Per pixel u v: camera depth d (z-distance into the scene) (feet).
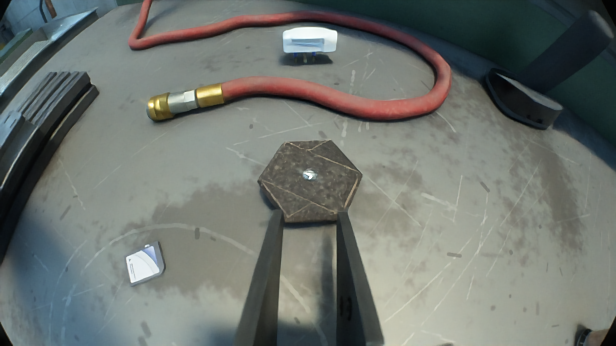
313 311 0.425
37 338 0.286
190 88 0.758
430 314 0.411
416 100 0.652
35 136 0.495
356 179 0.503
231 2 1.200
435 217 0.525
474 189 0.563
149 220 0.512
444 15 0.900
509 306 0.395
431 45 0.952
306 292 0.445
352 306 0.220
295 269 0.469
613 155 0.669
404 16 1.004
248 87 0.681
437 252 0.481
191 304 0.420
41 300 0.352
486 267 0.453
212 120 0.676
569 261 0.426
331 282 0.455
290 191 0.486
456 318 0.400
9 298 0.313
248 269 0.466
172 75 0.807
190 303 0.421
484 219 0.518
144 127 0.669
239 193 0.556
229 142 0.633
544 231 0.487
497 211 0.528
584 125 0.767
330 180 0.500
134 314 0.392
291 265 0.473
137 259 0.453
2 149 0.427
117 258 0.455
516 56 0.843
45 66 1.090
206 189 0.559
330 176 0.505
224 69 0.809
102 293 0.404
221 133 0.649
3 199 0.397
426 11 0.929
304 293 0.443
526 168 0.602
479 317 0.394
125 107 0.725
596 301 0.330
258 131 0.652
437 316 0.407
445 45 0.969
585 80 0.650
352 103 0.643
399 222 0.521
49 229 0.468
